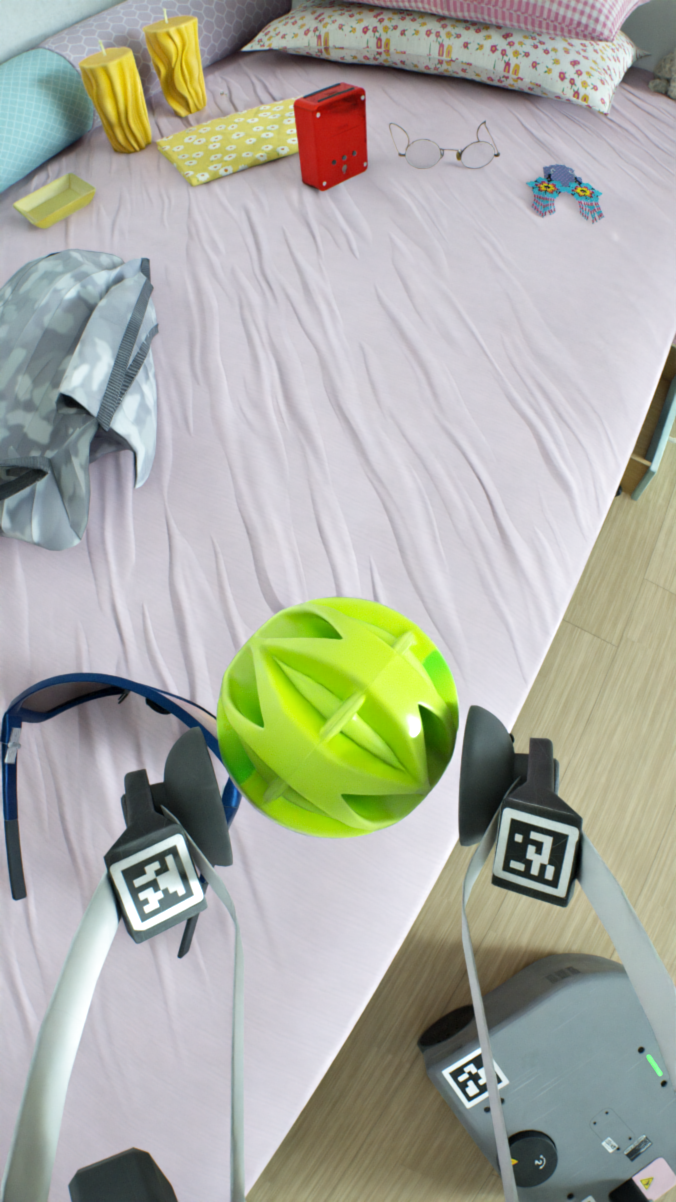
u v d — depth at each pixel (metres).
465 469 0.398
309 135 0.477
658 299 0.470
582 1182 0.519
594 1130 0.544
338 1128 0.681
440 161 0.559
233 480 0.399
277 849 0.314
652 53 0.687
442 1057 0.600
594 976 0.617
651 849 0.812
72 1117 0.255
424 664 0.167
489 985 0.753
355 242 0.502
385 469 0.399
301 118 0.464
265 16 0.692
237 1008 0.084
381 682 0.146
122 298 0.411
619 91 0.656
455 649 0.353
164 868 0.119
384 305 0.465
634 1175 0.516
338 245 0.501
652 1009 0.081
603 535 1.004
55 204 0.557
